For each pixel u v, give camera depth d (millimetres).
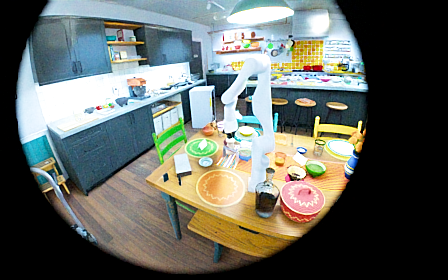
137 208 1552
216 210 742
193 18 4140
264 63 697
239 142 1331
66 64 1711
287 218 635
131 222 1387
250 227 649
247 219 672
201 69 5282
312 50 4213
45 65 1511
